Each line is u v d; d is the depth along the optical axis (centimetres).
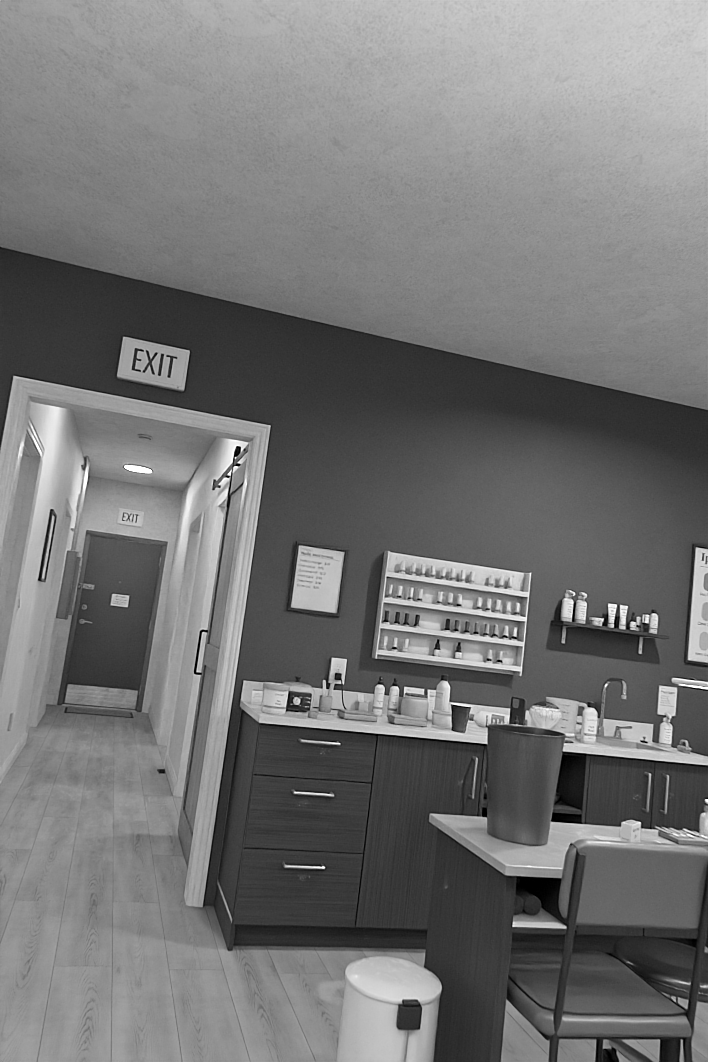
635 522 437.3
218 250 332.8
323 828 326.9
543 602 418.2
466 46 203.9
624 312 343.5
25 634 555.5
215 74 226.1
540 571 419.1
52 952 295.7
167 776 621.8
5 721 520.9
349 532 392.0
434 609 400.3
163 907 351.8
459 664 401.7
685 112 218.3
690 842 249.8
